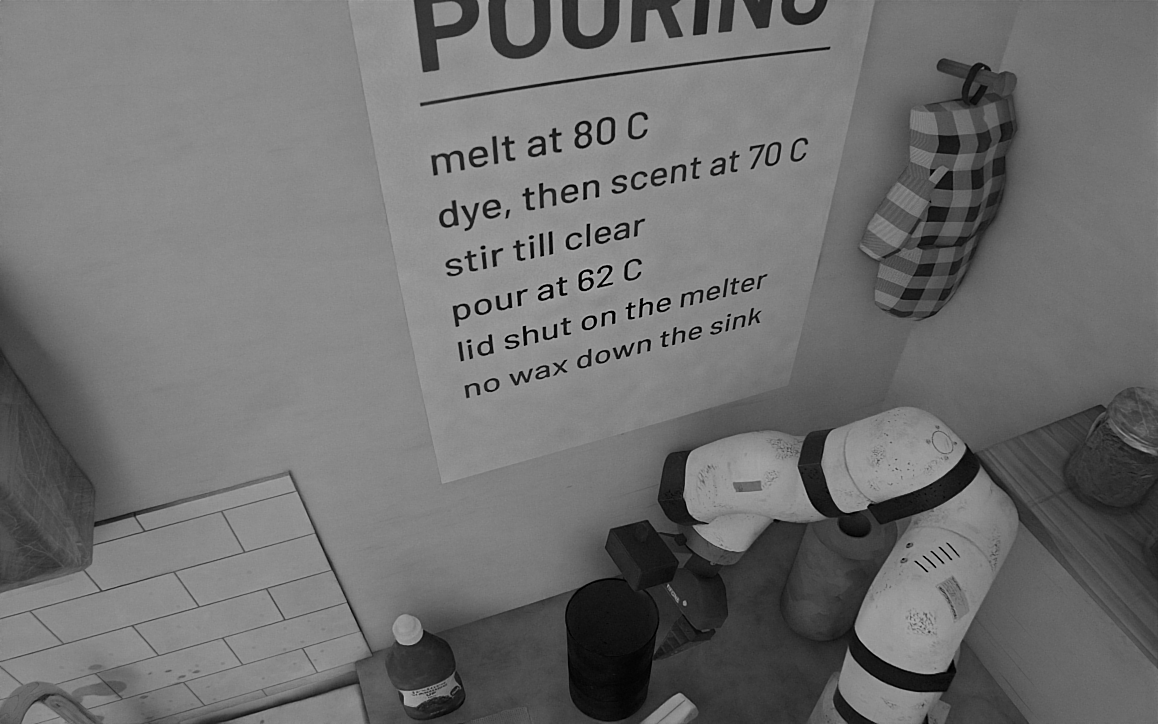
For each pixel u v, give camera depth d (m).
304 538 0.814
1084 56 0.642
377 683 0.994
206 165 0.525
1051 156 0.707
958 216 0.730
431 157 0.582
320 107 0.529
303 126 0.534
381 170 0.574
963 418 0.929
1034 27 0.680
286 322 0.638
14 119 0.455
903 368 1.014
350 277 0.633
